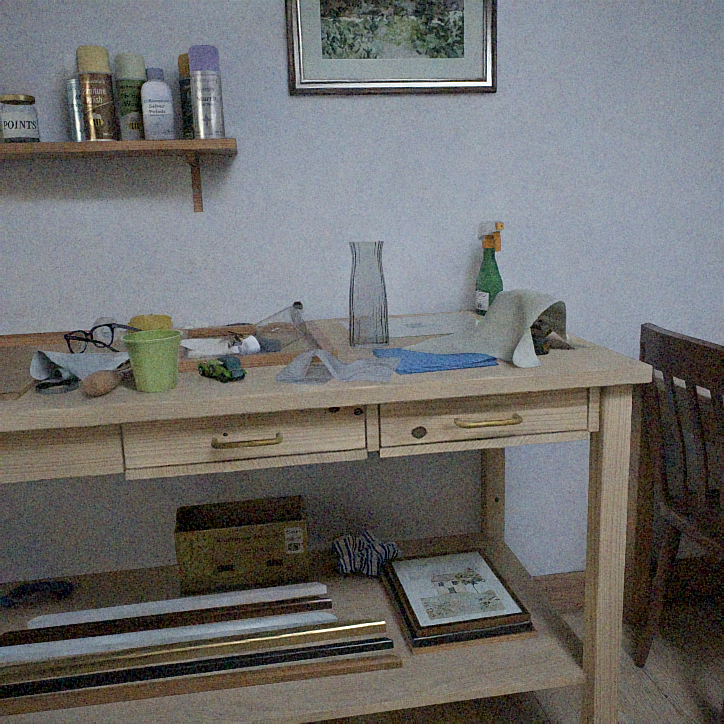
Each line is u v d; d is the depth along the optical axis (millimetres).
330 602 1576
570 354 1262
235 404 1064
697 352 1436
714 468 2056
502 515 1876
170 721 1246
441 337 1420
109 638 1463
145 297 1712
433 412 1158
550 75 1758
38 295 1673
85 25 1576
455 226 1796
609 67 1777
